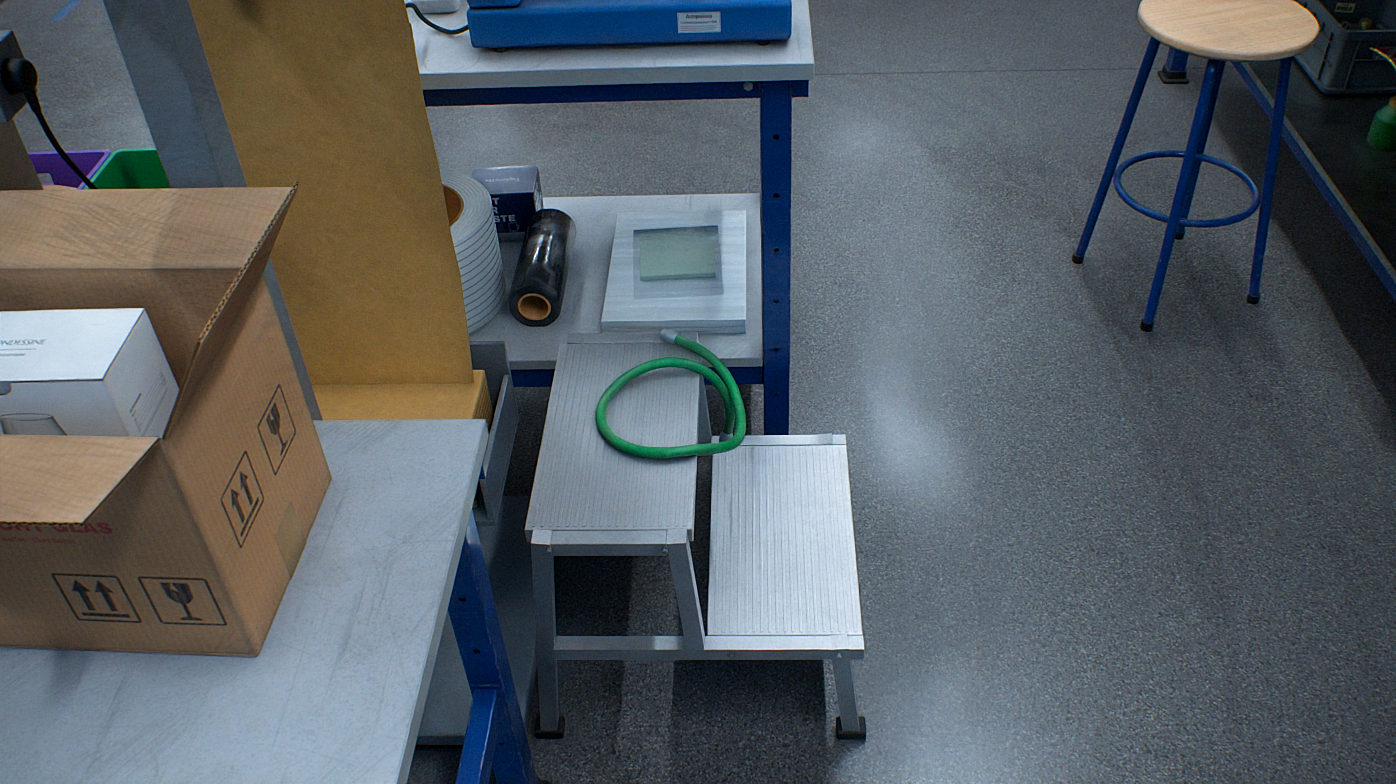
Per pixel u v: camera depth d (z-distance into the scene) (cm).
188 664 107.1
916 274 271.3
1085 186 297.0
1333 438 225.4
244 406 104.0
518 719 160.9
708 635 169.7
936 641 193.8
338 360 179.7
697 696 187.7
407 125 157.2
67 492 83.7
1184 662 188.5
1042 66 347.9
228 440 101.1
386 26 148.6
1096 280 266.9
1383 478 216.9
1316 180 266.9
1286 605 196.0
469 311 208.6
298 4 146.6
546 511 158.8
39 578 102.2
